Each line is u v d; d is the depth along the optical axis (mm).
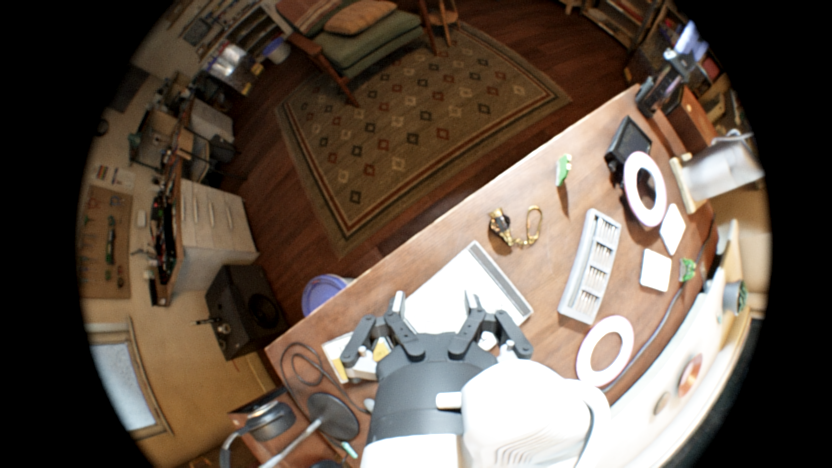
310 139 1400
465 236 306
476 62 1219
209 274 1096
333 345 314
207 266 1026
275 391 540
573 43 1084
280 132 1491
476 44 1232
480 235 303
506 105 1160
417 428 69
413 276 315
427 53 1295
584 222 275
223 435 612
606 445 171
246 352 1116
